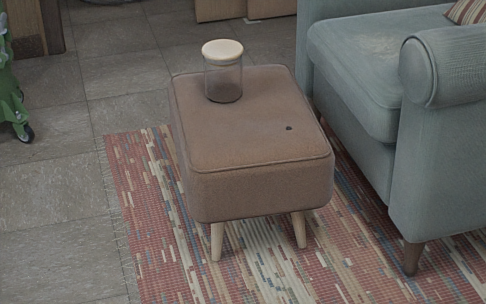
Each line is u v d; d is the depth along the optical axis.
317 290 1.696
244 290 1.700
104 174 2.084
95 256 1.803
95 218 1.924
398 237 1.843
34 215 1.935
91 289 1.710
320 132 1.684
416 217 1.555
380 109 1.577
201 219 1.634
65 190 2.024
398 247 1.814
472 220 1.606
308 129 1.667
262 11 2.889
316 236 1.852
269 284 1.715
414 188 1.518
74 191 2.020
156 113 2.352
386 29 1.853
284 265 1.766
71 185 2.043
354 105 1.676
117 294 1.696
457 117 1.418
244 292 1.694
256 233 1.864
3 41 2.006
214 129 1.678
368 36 1.820
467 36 1.360
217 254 1.769
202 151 1.610
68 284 1.723
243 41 2.768
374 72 1.668
